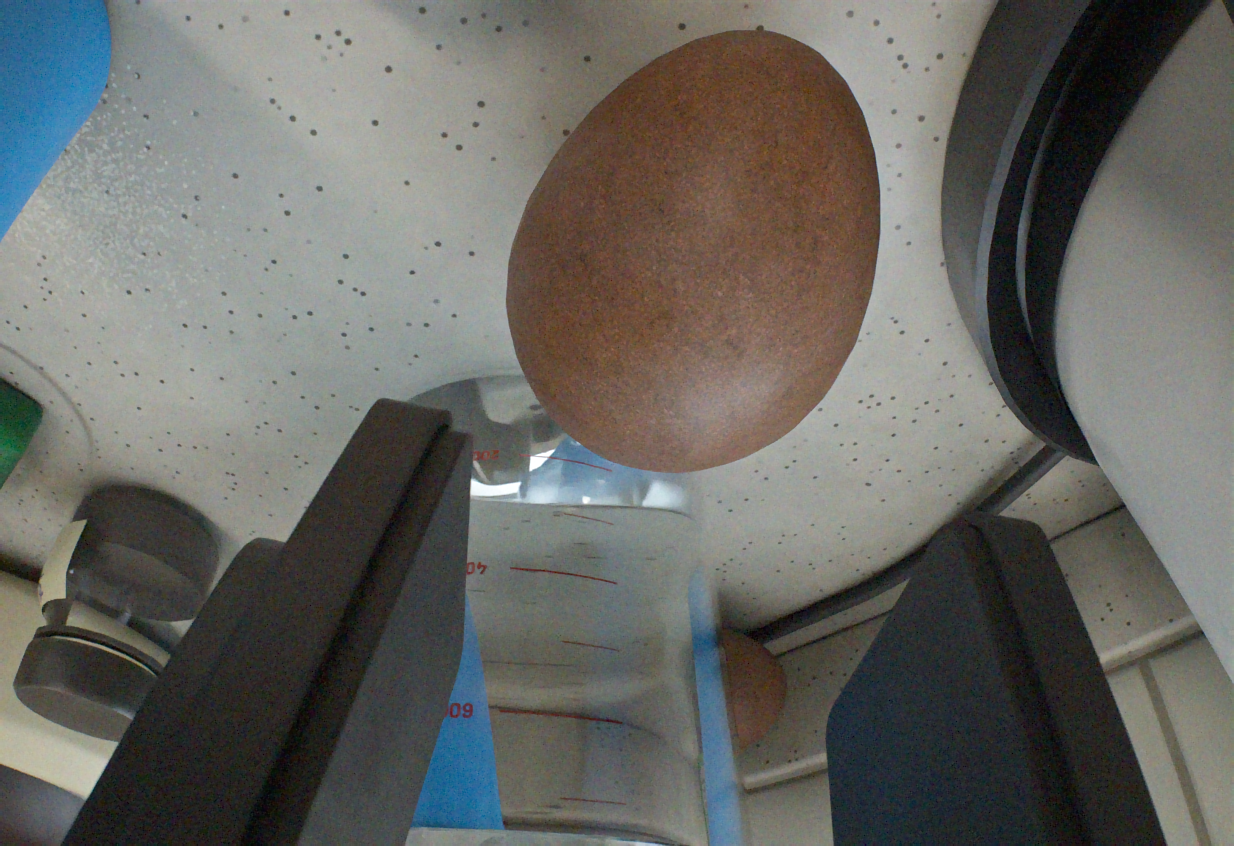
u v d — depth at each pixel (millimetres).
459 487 54
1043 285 131
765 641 282
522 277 114
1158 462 104
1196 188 87
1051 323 131
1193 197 87
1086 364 120
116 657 184
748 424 111
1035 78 106
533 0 119
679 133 95
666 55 104
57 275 157
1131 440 111
